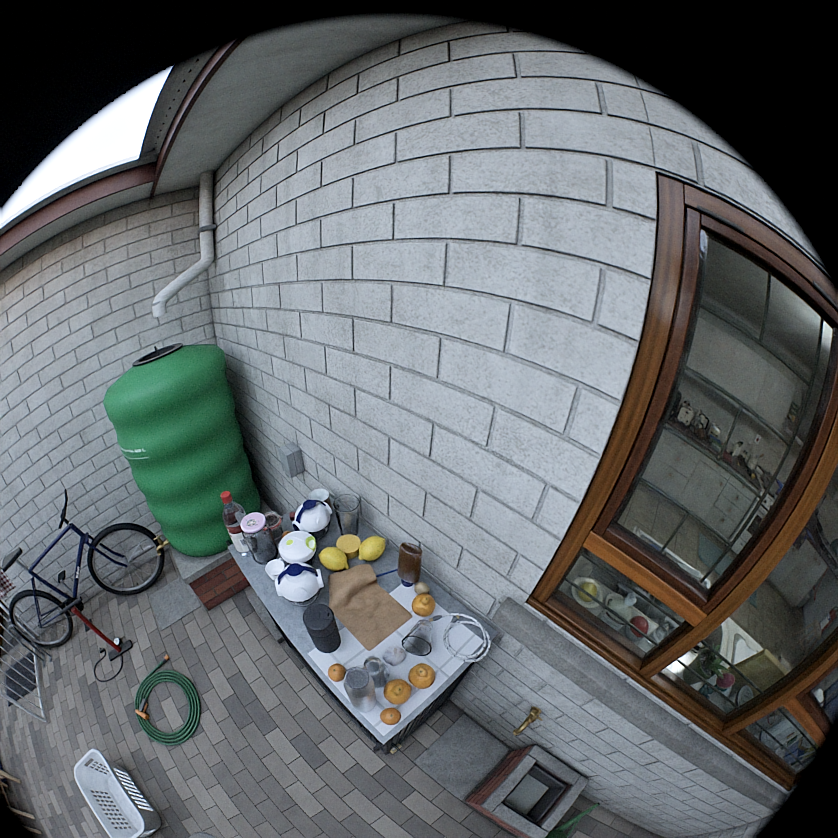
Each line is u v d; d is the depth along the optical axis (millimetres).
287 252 802
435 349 631
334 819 1001
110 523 1728
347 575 995
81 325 971
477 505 762
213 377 1284
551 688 843
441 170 359
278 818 959
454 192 382
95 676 1288
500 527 736
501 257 415
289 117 400
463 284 498
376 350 761
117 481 1663
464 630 898
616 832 710
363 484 1123
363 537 1167
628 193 190
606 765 759
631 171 156
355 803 1083
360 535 1174
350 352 847
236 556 1075
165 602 1867
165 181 668
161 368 1098
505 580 803
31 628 1229
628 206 207
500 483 678
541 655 734
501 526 732
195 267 1142
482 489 734
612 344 366
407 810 1060
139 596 1869
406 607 958
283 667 1652
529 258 382
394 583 1024
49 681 1076
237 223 921
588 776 888
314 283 795
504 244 399
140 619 1729
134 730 1124
